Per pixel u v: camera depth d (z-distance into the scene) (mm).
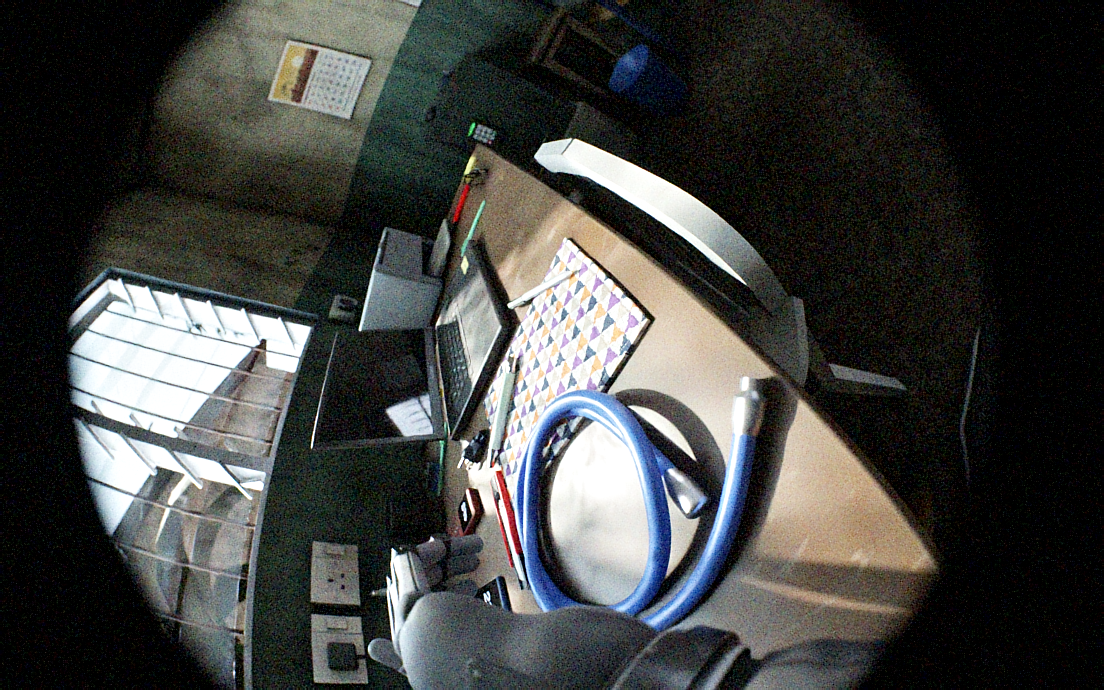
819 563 120
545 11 1344
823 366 340
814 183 772
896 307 559
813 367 331
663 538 184
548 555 311
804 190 802
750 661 66
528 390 400
